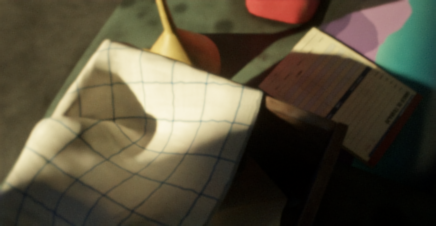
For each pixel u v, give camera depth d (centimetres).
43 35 77.2
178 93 30.5
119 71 31.2
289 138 32.9
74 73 49.3
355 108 45.5
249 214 29.1
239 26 51.5
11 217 25.9
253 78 48.4
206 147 27.8
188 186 26.1
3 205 25.8
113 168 28.5
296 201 40.0
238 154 27.0
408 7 52.8
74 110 29.3
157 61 30.2
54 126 27.8
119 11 53.3
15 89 72.2
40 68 74.0
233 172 26.5
